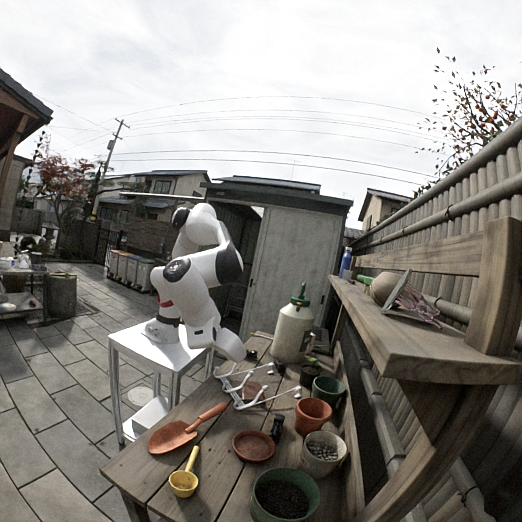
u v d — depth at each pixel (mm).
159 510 202
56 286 1997
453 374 114
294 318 1013
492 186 318
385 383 757
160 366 797
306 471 355
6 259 1329
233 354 488
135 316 3016
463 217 465
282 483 300
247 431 488
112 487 557
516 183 232
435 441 131
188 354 946
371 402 736
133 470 277
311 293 2315
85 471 566
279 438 480
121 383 1476
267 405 653
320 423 488
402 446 418
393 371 130
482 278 154
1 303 1315
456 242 244
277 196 2455
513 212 256
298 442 480
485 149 325
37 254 1776
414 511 185
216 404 610
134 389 1469
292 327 1013
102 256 5462
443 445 120
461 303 420
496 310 122
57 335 1707
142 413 1004
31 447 488
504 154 271
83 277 4032
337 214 2258
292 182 16023
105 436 880
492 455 127
